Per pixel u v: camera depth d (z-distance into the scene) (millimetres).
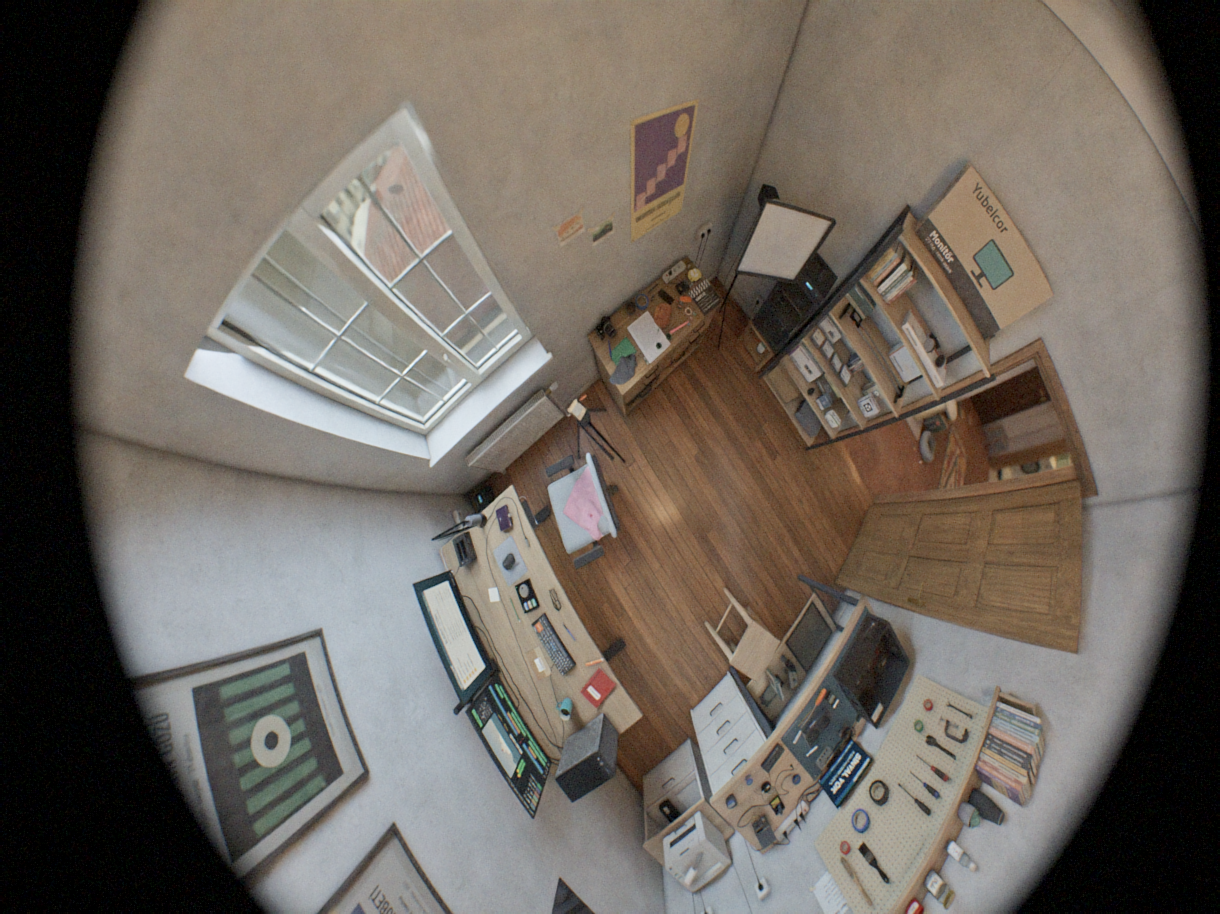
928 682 636
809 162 1439
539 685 1102
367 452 888
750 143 1587
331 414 693
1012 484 712
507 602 1276
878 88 823
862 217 1283
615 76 739
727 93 1112
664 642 1766
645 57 744
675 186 1409
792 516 2141
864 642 952
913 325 1044
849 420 2090
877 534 1775
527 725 909
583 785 707
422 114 435
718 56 906
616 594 1907
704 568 1997
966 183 569
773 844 541
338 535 686
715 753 1041
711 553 2043
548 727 999
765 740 918
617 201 1198
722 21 773
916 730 497
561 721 1024
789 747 824
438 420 1432
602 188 1079
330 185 392
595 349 1808
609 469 2282
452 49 389
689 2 652
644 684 1623
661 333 1865
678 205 1562
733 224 2388
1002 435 1927
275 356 438
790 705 1364
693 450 2363
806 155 1431
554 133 755
